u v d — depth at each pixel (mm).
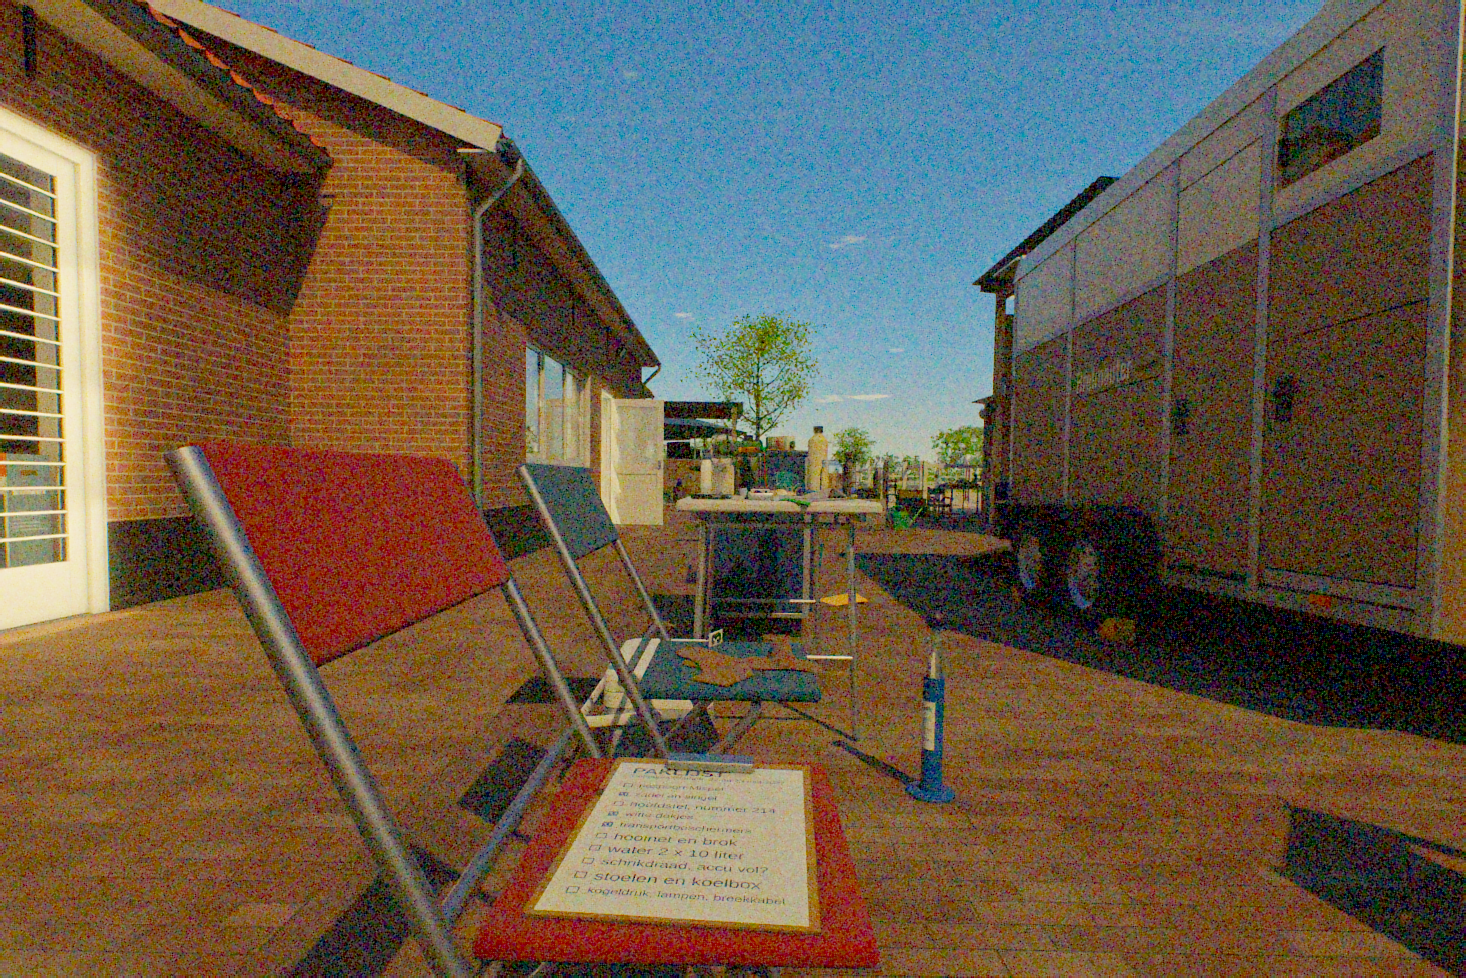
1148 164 3781
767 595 3694
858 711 2245
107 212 4082
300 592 514
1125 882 1475
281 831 1634
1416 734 2388
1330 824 1741
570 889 599
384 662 3112
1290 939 1297
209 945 1238
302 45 5473
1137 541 3610
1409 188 2280
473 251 5751
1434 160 2199
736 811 744
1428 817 1786
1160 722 2472
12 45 3539
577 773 844
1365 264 2436
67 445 3923
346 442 5787
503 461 6687
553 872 625
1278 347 2819
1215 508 3177
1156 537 3628
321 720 483
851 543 2239
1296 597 2715
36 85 3660
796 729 2350
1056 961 1228
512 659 3194
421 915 488
